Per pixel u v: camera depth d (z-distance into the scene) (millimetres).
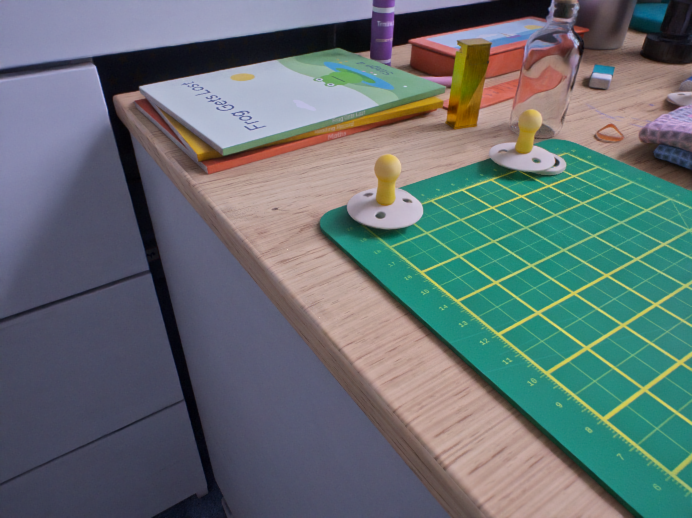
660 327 224
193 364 603
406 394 198
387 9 479
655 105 456
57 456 603
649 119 429
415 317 232
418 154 369
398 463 210
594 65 514
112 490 685
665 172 351
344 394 235
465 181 330
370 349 216
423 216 296
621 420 186
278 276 255
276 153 364
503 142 388
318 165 354
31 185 438
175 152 367
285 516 439
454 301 237
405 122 417
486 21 1178
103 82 1338
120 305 547
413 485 205
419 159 363
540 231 285
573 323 226
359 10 528
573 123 420
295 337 267
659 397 194
